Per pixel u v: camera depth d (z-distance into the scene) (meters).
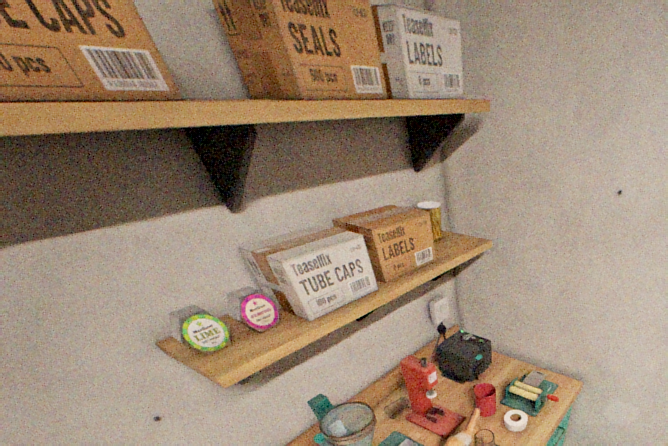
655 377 1.129
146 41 0.370
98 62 0.348
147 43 0.371
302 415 0.943
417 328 1.225
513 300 1.222
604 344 1.146
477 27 0.766
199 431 0.730
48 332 0.498
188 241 0.592
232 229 0.640
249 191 0.639
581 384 1.260
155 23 0.472
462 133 0.934
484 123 0.889
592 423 1.435
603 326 1.103
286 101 0.467
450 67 0.705
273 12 0.445
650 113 0.713
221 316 0.675
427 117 0.825
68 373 0.532
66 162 0.454
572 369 1.294
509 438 1.059
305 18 0.473
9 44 0.304
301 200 0.723
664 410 1.198
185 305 0.624
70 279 0.496
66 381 0.533
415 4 0.767
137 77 0.374
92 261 0.508
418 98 0.674
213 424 0.749
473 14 0.755
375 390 1.133
